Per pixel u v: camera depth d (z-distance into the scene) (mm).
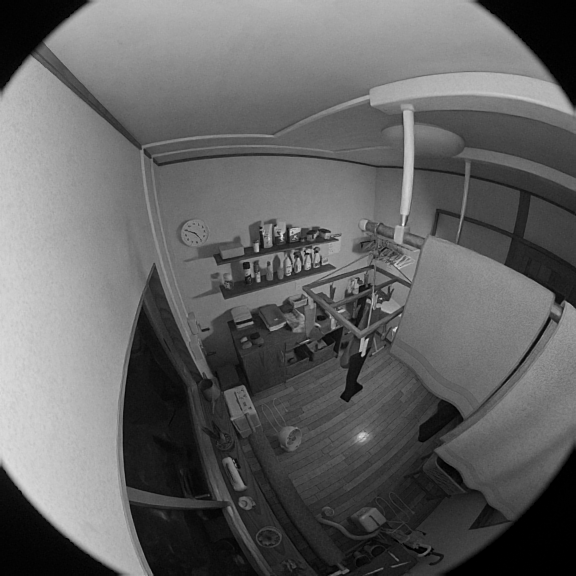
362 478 1046
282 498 570
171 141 664
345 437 1466
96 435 116
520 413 127
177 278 1416
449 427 1222
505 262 972
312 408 1812
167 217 1330
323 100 429
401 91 247
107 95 176
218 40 144
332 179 1856
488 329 240
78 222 206
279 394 1994
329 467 1205
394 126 539
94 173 251
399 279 650
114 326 291
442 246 328
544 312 122
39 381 70
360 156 1482
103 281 285
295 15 100
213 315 1887
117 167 380
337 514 766
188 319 1350
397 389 1863
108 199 334
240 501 420
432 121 399
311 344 2451
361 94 355
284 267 1898
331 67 245
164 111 372
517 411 136
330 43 164
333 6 73
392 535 352
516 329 181
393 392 1839
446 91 165
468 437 242
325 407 1809
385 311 2058
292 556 225
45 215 118
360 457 1245
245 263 1705
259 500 511
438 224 1563
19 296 71
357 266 2597
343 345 2568
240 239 1701
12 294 60
